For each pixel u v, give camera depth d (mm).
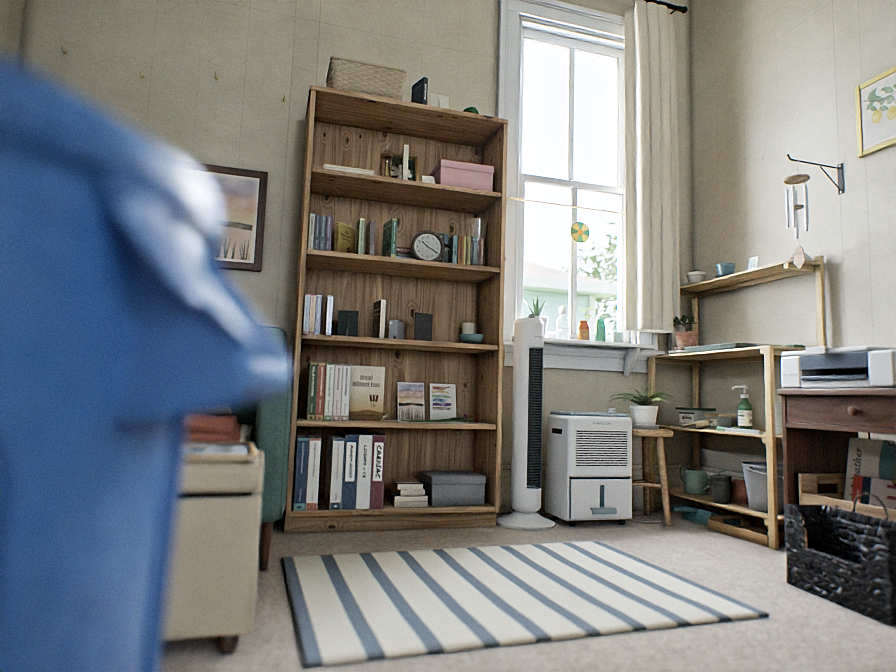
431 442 2775
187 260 400
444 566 1910
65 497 354
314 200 2724
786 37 2805
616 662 1259
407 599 1590
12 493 328
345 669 1186
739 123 3060
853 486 2121
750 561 2123
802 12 2726
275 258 2681
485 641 1321
